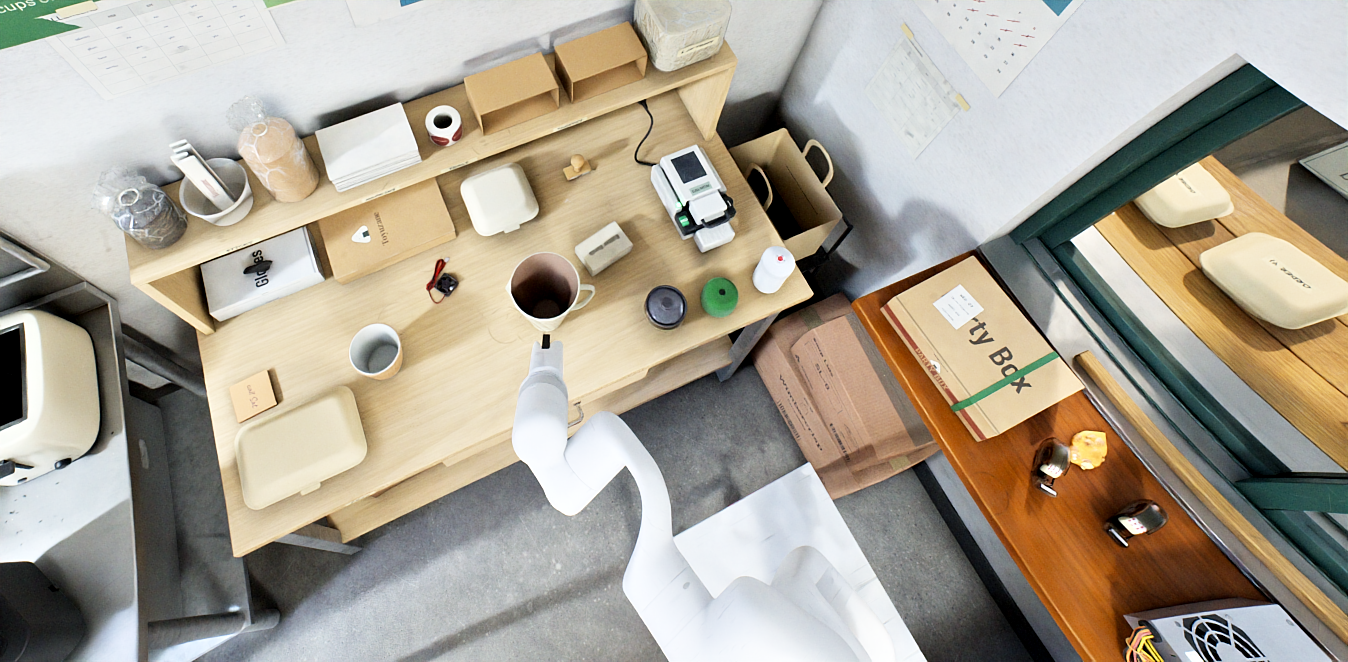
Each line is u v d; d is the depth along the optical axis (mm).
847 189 2230
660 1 1615
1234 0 1133
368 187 1547
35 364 1549
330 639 2257
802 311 2386
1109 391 1626
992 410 1553
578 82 1663
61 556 1570
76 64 1229
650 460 1103
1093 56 1343
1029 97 1498
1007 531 1534
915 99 1805
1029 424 1623
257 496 1542
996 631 2279
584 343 1745
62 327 1650
